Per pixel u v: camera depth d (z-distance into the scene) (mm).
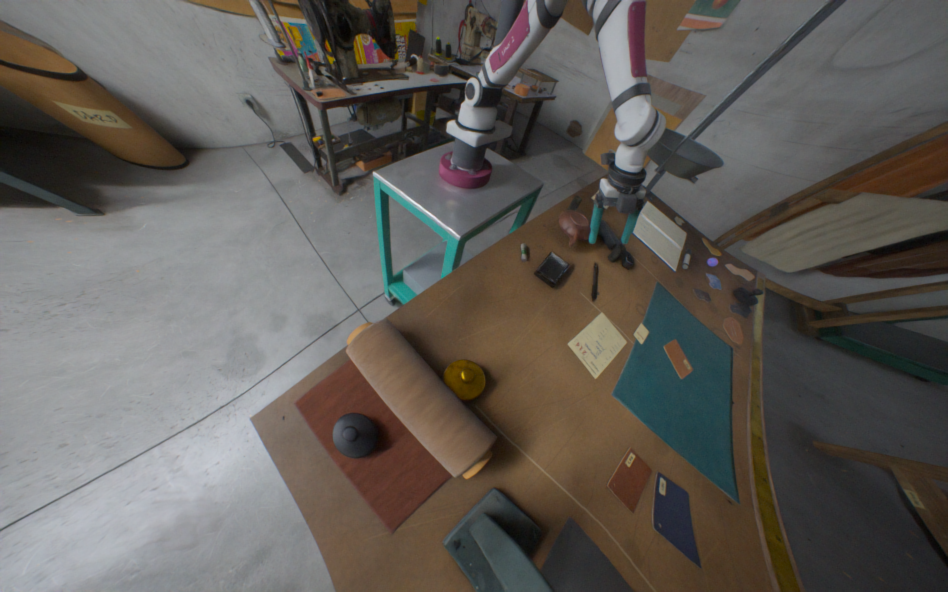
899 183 1838
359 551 317
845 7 1792
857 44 1810
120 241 1333
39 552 833
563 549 362
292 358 1209
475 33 1931
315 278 1464
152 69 1615
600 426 487
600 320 621
